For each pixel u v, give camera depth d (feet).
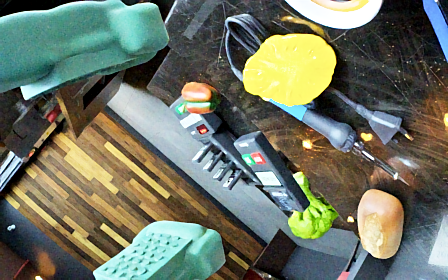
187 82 2.583
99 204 17.015
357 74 0.704
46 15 0.225
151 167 17.799
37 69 0.222
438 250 0.921
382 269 1.494
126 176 17.445
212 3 0.889
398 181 0.886
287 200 1.975
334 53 0.696
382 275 1.494
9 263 13.815
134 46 0.276
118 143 17.454
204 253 0.337
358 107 0.761
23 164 15.875
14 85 0.230
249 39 0.874
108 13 0.273
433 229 0.872
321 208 2.296
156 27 0.281
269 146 1.861
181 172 18.108
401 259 1.267
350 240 9.187
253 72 0.856
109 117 17.419
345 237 9.317
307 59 0.744
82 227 16.718
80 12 0.248
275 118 1.212
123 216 17.279
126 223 17.281
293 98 0.840
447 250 0.860
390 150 0.815
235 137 2.809
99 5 0.267
